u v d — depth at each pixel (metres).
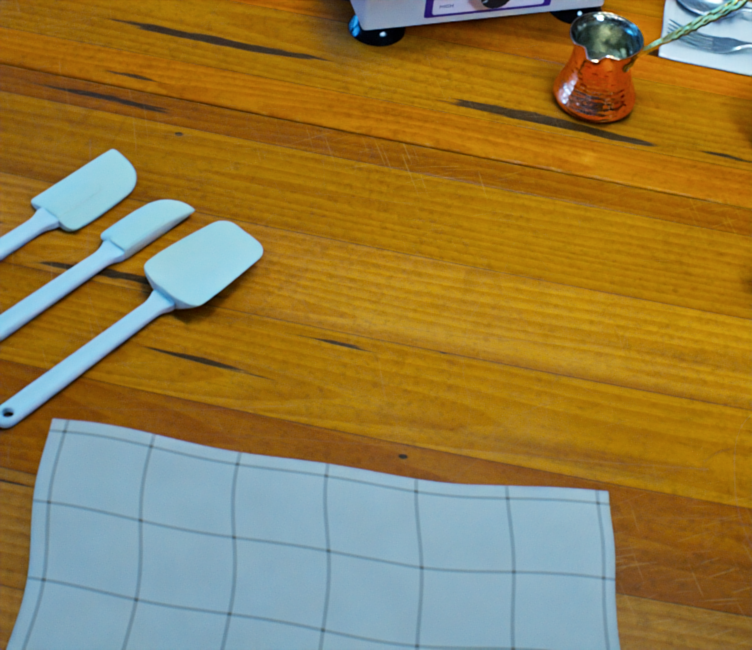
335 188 1.521
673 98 1.661
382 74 1.635
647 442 1.362
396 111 1.601
